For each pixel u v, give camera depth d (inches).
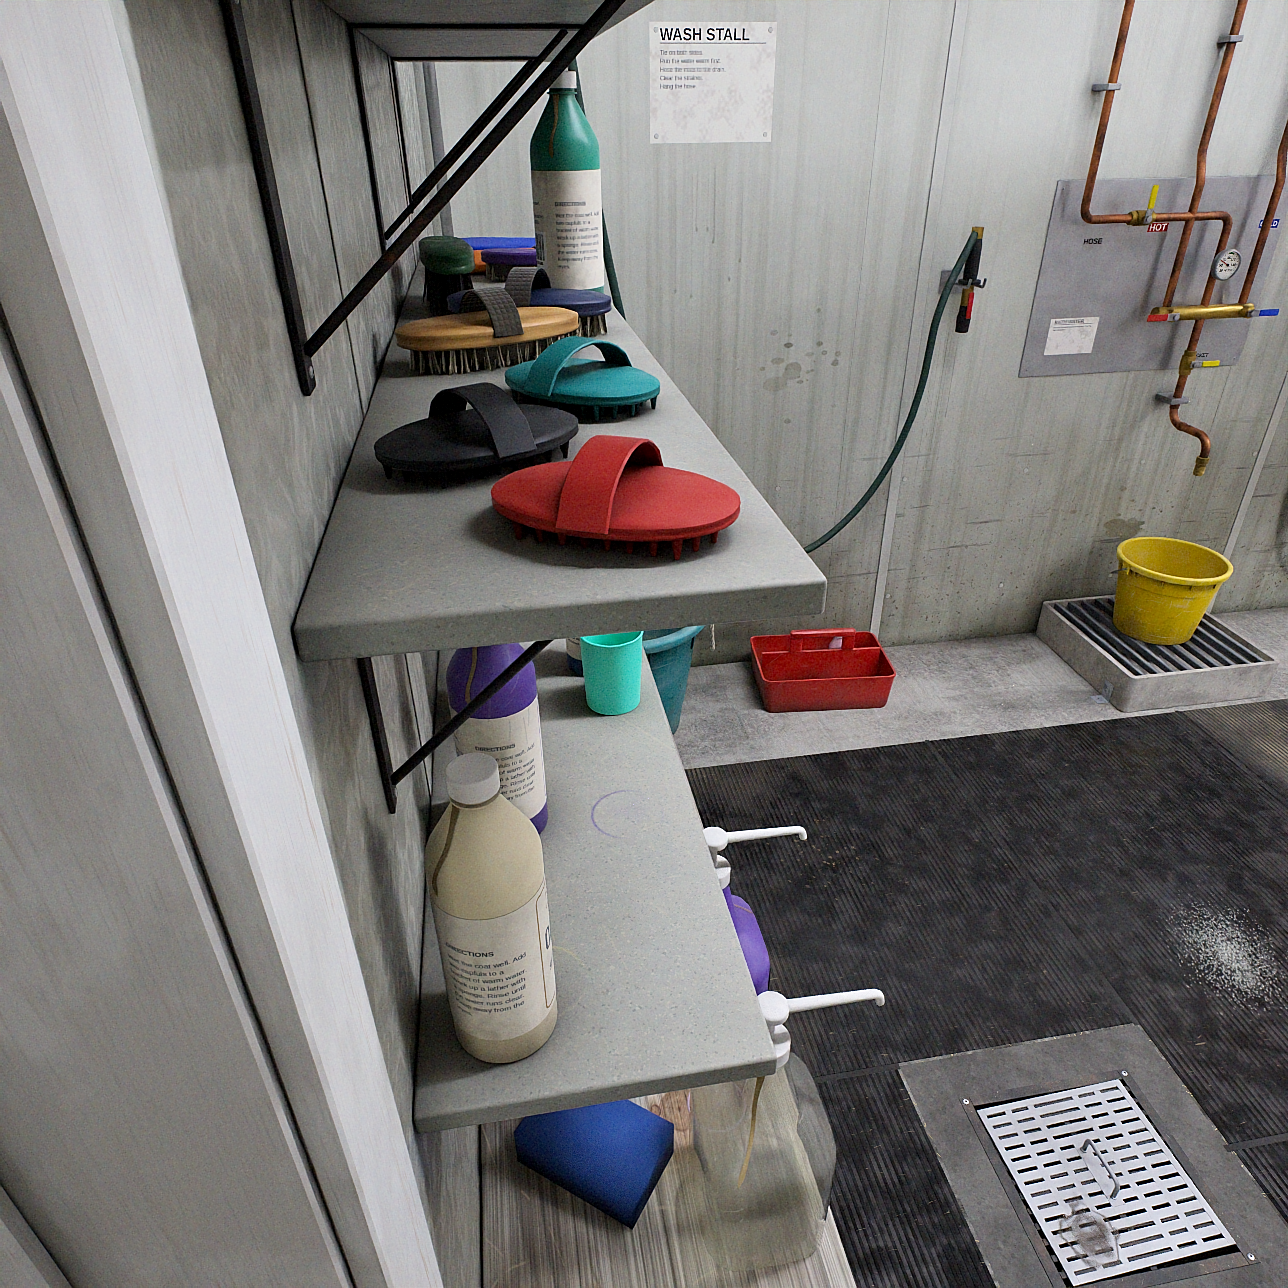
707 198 87.70
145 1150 14.05
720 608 18.17
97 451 8.91
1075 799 92.49
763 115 84.79
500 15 32.39
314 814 15.24
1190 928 77.77
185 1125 13.91
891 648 119.07
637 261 89.53
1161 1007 70.96
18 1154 13.59
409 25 34.85
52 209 7.94
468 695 30.39
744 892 81.89
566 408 29.10
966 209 92.43
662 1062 26.27
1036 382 103.60
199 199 13.89
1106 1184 59.22
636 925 30.72
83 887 11.29
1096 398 105.95
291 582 17.32
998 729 103.22
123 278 9.36
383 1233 17.46
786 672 109.39
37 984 11.96
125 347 9.24
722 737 102.43
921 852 86.09
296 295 19.41
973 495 109.78
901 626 117.98
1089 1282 54.35
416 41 42.92
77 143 8.58
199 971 12.34
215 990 12.57
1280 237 99.76
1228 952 75.49
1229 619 124.92
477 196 84.21
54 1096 13.09
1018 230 94.43
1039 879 82.91
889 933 77.63
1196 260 99.32
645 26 79.70
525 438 23.15
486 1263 38.68
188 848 11.44
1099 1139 61.88
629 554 19.36
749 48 81.84
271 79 19.95
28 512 8.87
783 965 74.83
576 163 39.24
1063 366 103.03
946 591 116.36
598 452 19.26
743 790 94.25
